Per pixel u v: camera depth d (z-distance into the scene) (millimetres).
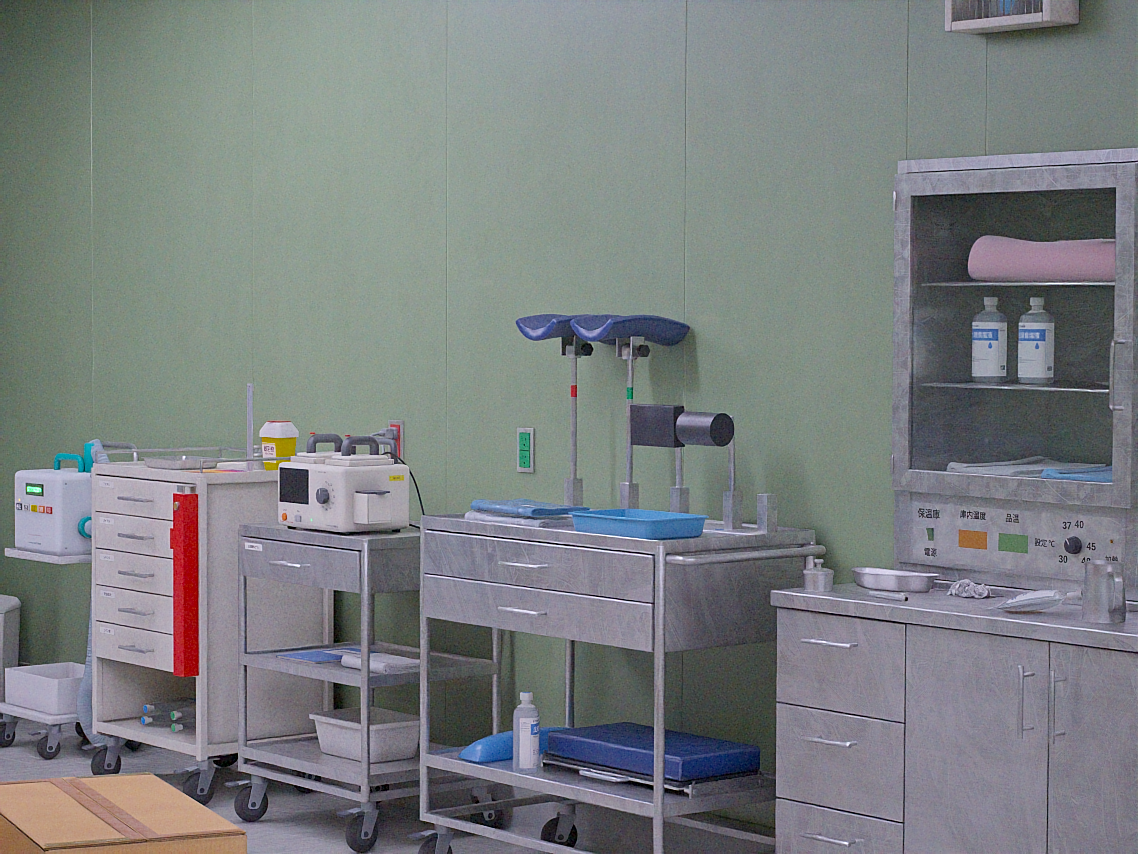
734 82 6571
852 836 5890
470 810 6838
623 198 6906
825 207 6340
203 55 8462
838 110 6298
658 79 6788
